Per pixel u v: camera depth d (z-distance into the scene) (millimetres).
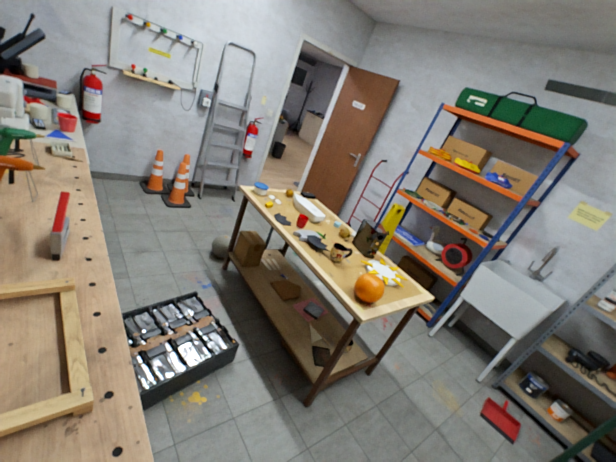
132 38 2679
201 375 1668
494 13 2405
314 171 4646
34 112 1894
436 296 3351
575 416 2378
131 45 2703
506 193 2440
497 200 2880
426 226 3428
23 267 833
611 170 2292
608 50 2246
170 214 3050
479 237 2634
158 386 1422
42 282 772
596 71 2347
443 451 1842
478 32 2909
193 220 3110
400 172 3673
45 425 558
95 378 657
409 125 3572
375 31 3922
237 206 3771
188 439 1414
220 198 3794
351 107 4059
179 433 1422
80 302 803
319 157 4555
